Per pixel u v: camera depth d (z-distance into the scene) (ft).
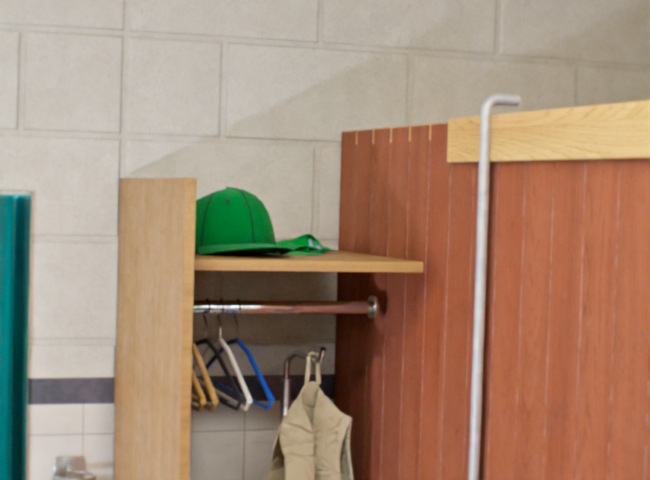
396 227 8.704
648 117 5.978
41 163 9.031
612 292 6.297
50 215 9.063
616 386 6.248
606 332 6.339
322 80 9.623
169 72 9.282
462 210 7.807
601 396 6.368
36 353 9.066
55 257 9.085
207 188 9.394
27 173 9.005
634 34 10.402
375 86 9.749
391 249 8.775
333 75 9.647
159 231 8.058
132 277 8.744
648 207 6.029
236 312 8.470
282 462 8.848
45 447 9.106
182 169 9.334
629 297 6.161
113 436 9.249
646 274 6.035
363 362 9.194
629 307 6.160
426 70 9.872
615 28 10.348
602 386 6.362
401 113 9.819
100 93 9.136
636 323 6.103
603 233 6.380
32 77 8.989
